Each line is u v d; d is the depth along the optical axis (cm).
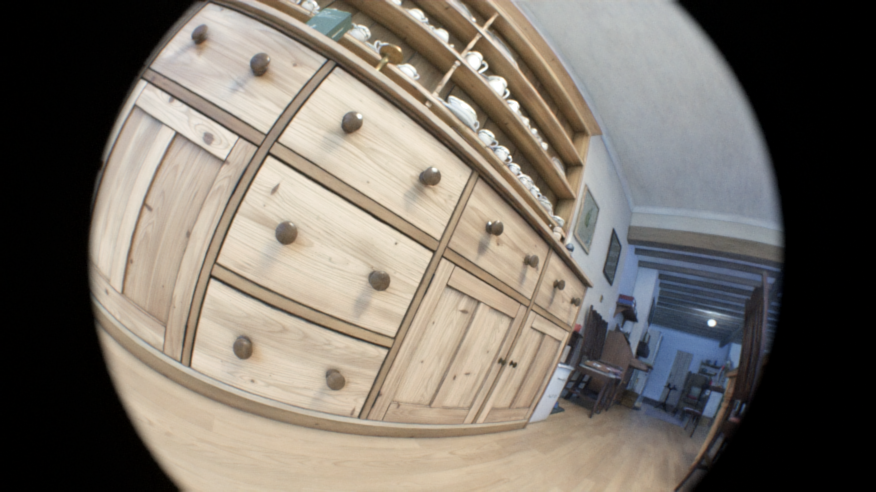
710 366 455.8
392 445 69.0
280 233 47.0
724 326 361.0
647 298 359.9
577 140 188.6
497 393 101.3
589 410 218.7
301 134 50.0
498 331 96.4
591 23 126.4
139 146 25.4
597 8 108.2
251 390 48.1
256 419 47.1
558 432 130.3
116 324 23.0
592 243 239.6
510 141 147.8
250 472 29.1
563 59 180.4
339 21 52.0
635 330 355.4
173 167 33.7
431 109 103.4
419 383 78.4
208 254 41.1
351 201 59.4
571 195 169.3
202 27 23.0
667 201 264.9
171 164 33.2
